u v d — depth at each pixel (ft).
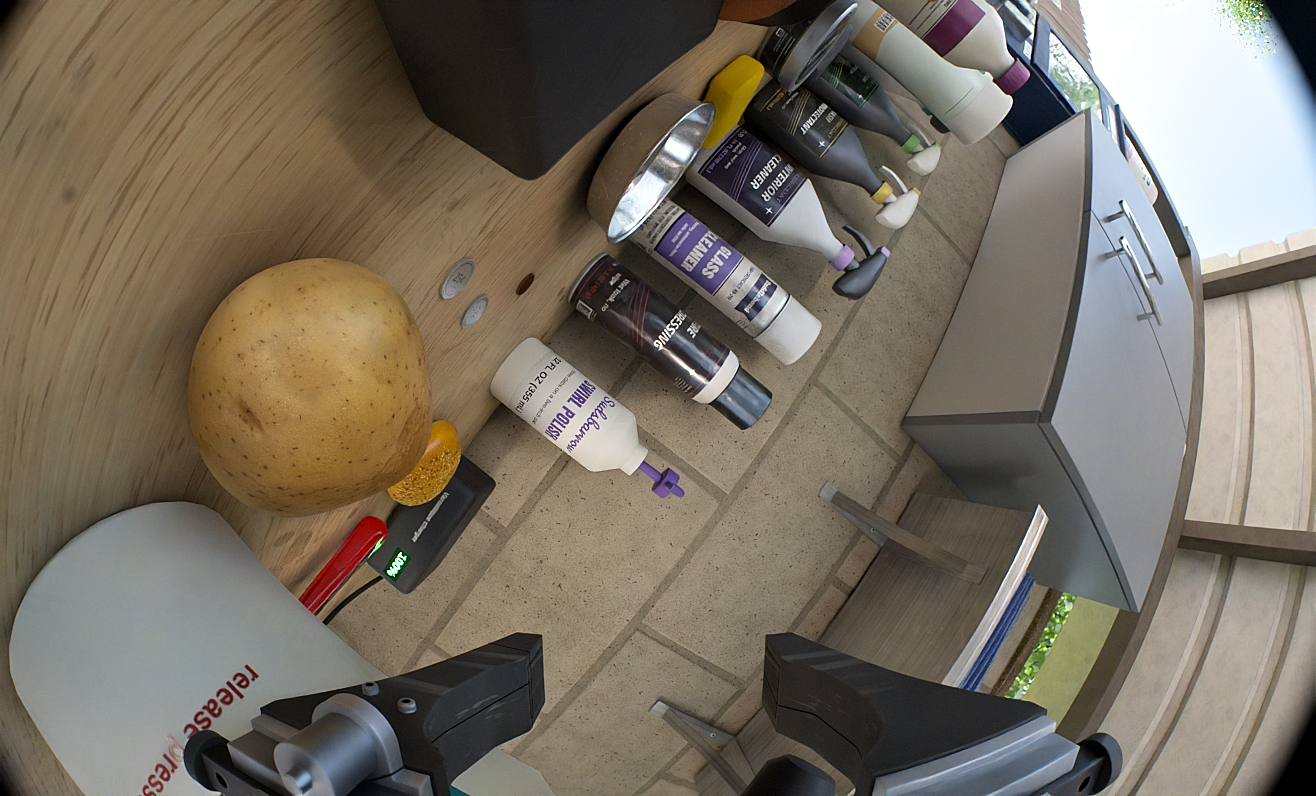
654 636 1.711
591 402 1.324
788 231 1.547
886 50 1.342
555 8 0.172
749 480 1.792
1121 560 1.108
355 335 0.263
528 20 0.166
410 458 0.387
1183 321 1.354
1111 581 1.243
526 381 1.289
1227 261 2.036
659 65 0.329
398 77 0.273
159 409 0.233
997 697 0.187
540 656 0.395
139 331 0.182
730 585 1.757
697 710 1.709
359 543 0.906
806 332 1.457
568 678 1.652
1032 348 1.273
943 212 2.025
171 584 0.215
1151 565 1.174
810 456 1.828
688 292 1.802
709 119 0.866
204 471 0.330
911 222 1.981
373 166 0.331
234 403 0.220
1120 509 1.107
